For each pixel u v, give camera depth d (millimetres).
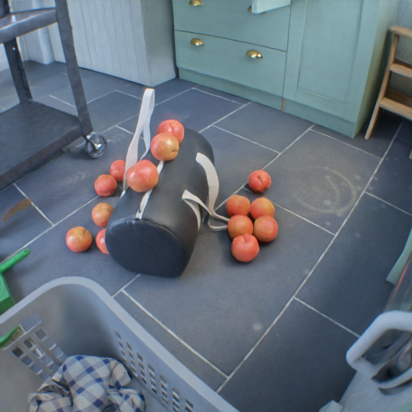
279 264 963
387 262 943
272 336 794
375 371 355
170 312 856
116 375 700
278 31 1401
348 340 766
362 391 492
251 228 995
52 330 639
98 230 1085
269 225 973
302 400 663
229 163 1344
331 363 725
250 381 709
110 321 614
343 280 907
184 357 761
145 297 892
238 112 1682
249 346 777
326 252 988
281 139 1478
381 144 1454
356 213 1111
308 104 1531
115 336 643
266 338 790
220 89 1896
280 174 1283
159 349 513
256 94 1743
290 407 653
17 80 1407
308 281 913
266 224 975
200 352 770
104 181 1154
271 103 1711
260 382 705
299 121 1608
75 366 662
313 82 1450
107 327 655
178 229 816
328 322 811
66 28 975
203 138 1106
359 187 1216
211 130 1546
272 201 1170
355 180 1249
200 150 1052
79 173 1327
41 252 1014
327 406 564
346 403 553
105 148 1414
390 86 1637
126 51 1906
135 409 622
